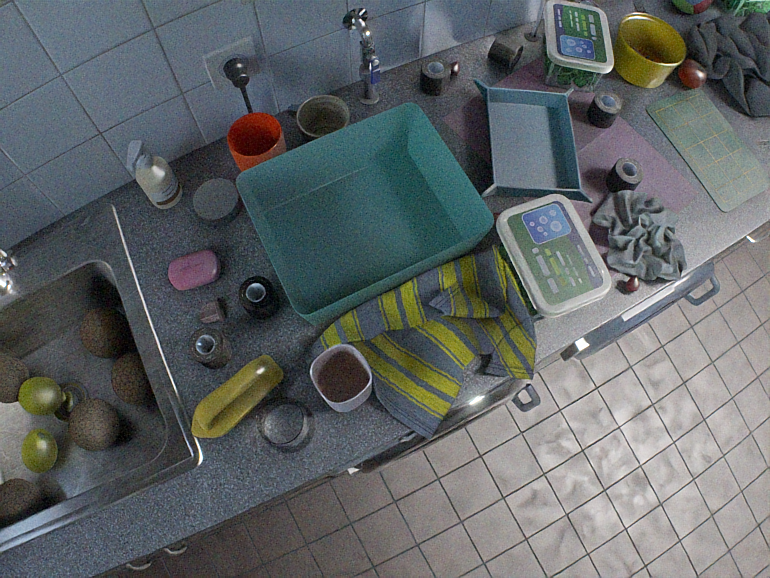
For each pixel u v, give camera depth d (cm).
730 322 181.8
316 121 96.9
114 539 74.5
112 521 75.5
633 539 157.6
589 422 170.6
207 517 76.3
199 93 85.1
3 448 94.6
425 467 166.1
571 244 80.4
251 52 82.0
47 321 96.9
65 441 95.7
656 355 177.9
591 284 78.3
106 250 90.2
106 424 89.7
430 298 85.3
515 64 103.9
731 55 101.6
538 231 81.0
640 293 88.3
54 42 61.5
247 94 91.1
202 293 87.9
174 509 76.5
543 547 157.6
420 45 100.7
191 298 87.6
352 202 93.1
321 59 92.1
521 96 98.6
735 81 99.1
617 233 91.2
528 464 166.3
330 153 88.8
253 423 81.1
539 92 97.4
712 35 101.6
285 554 156.8
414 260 89.7
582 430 169.7
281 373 80.2
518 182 94.6
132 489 76.9
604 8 111.5
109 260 89.6
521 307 85.0
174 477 78.0
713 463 165.1
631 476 164.5
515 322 86.2
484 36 106.6
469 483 164.5
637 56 95.7
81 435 87.4
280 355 84.6
